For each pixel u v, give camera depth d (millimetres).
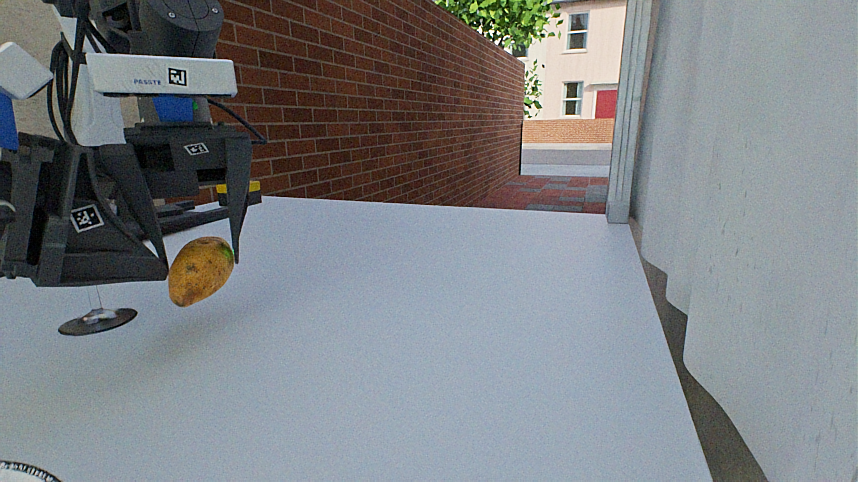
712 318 312
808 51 226
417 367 351
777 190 247
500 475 245
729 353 293
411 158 3382
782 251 234
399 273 568
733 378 288
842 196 174
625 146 829
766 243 255
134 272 361
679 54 539
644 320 429
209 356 373
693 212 426
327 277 557
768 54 260
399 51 3044
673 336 760
